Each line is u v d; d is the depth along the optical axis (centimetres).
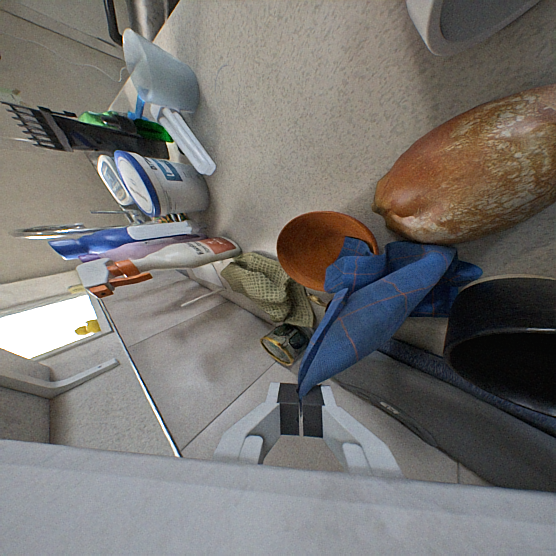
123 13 111.4
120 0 108.6
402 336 22.7
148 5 76.4
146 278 24.6
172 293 62.4
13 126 102.7
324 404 6.9
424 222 11.1
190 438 24.7
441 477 21.2
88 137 25.1
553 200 8.4
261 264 31.5
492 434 15.8
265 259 30.4
